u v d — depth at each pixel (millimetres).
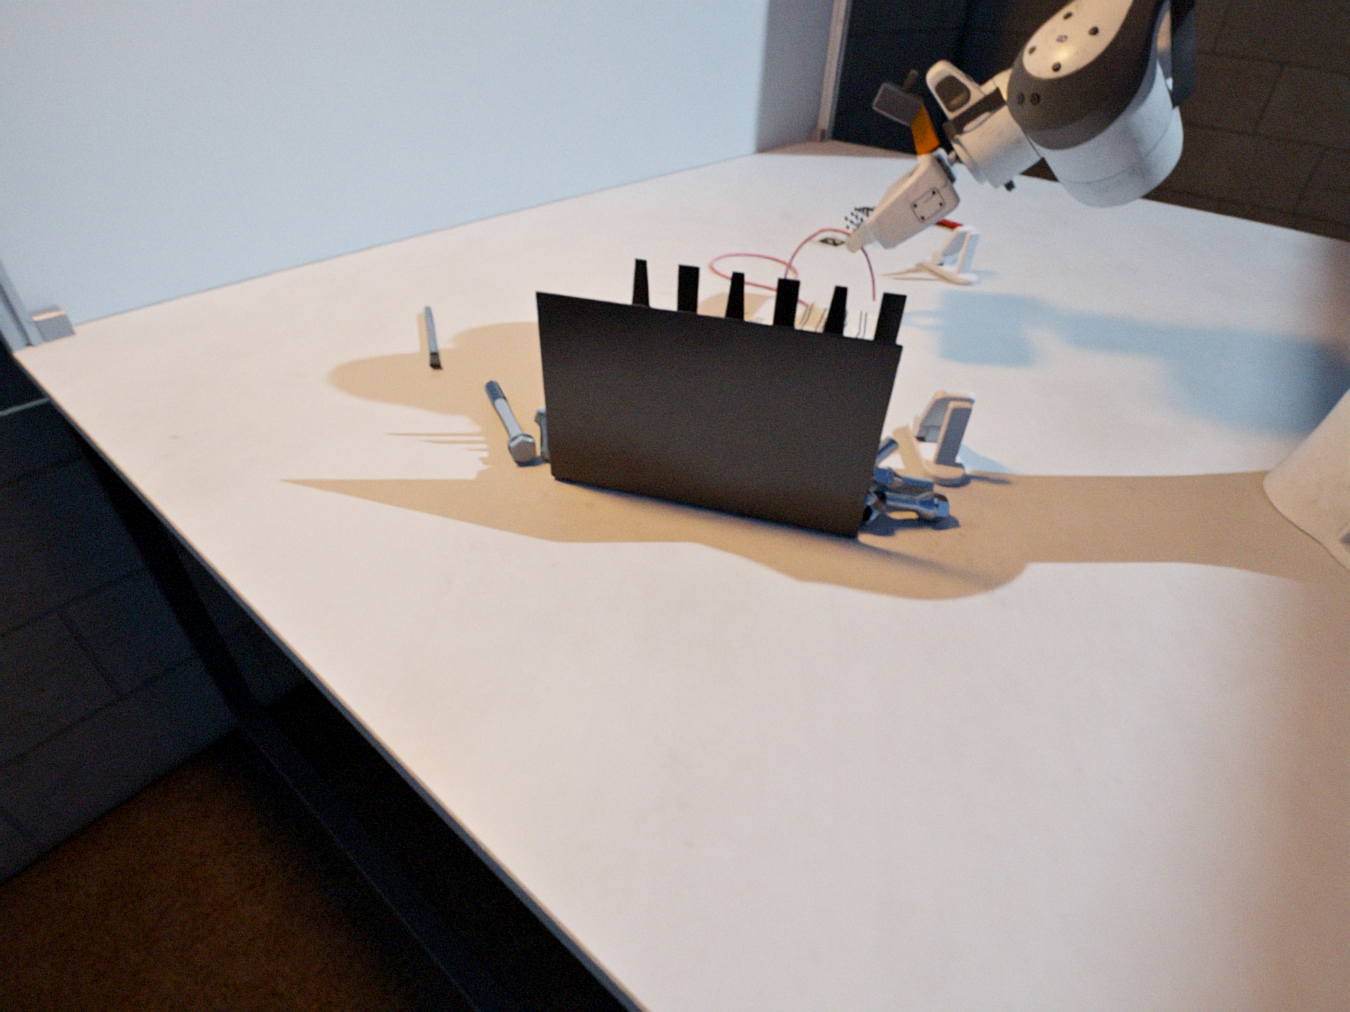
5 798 1020
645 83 1238
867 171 1465
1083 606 471
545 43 1056
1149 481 592
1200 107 2215
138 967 990
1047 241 1124
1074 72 504
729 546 507
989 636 447
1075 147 552
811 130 1685
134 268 784
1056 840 343
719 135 1447
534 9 1018
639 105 1249
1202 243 1155
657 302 859
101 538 986
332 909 1063
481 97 1015
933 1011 284
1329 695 418
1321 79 2005
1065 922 313
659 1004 283
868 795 359
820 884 323
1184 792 365
